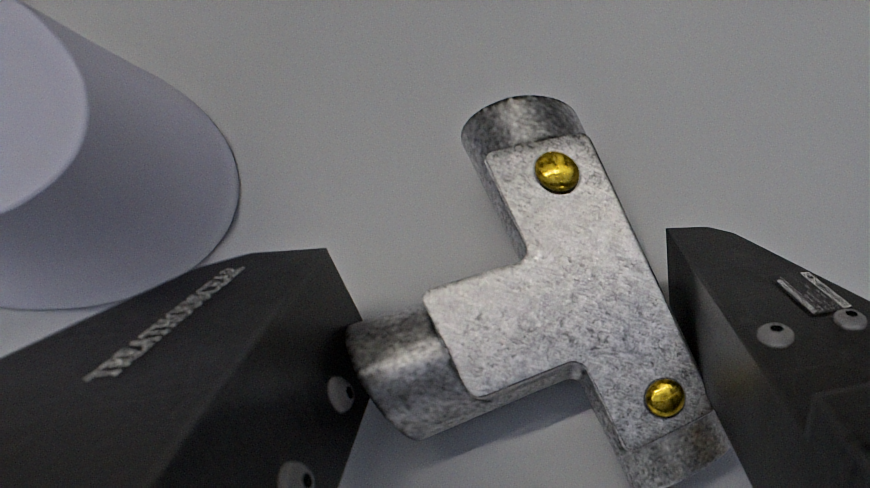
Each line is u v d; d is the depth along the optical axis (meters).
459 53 0.111
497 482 0.105
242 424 0.055
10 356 0.054
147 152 0.077
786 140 0.143
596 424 0.114
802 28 0.150
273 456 0.059
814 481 0.056
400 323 0.083
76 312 0.083
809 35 0.150
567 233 0.092
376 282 0.100
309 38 0.100
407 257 0.103
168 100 0.083
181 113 0.085
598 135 0.122
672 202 0.127
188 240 0.086
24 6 0.068
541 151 0.091
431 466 0.101
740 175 0.136
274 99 0.097
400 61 0.106
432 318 0.082
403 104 0.106
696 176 0.131
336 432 0.074
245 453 0.054
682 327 0.109
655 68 0.129
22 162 0.066
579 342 0.091
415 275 0.103
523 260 0.088
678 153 0.129
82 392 0.050
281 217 0.095
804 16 0.150
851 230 0.149
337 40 0.102
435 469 0.101
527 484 0.107
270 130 0.096
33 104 0.067
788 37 0.147
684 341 0.098
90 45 0.075
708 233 0.107
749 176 0.137
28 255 0.071
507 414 0.107
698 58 0.135
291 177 0.097
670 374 0.097
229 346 0.059
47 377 0.052
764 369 0.066
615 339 0.093
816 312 0.081
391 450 0.099
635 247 0.097
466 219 0.108
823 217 0.146
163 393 0.051
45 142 0.067
